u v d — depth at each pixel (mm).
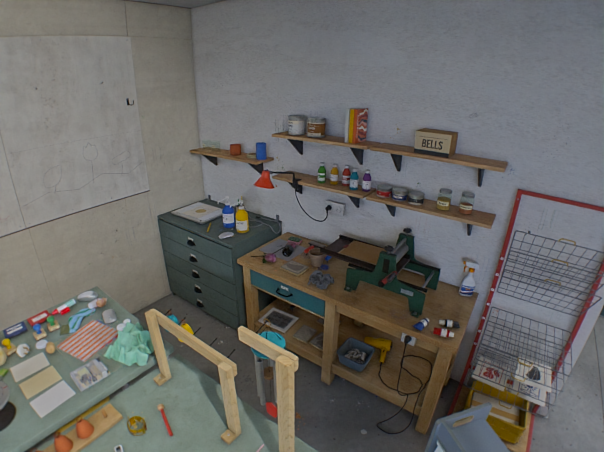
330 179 2239
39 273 2183
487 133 1698
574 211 1561
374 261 1968
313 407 2118
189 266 2801
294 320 2592
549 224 1653
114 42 2199
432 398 1800
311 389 2252
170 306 3053
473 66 1625
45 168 2059
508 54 1511
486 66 1590
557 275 1702
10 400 1085
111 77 2261
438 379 1736
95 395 1158
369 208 2274
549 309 1779
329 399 2177
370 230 2326
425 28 1693
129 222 2700
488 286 1959
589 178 1475
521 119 1578
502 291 1916
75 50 2003
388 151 1853
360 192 2101
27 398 1104
